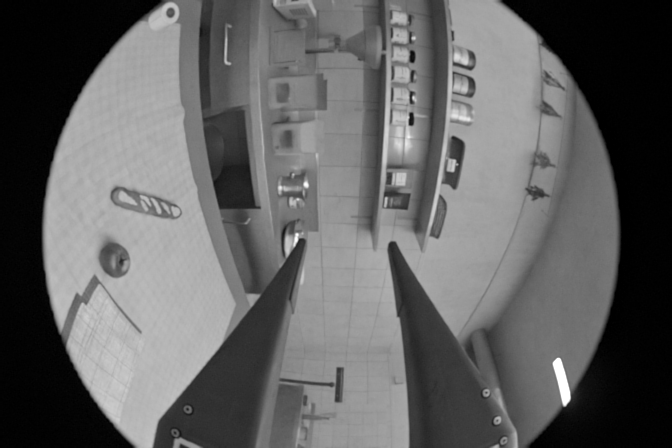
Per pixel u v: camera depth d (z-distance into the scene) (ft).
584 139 2.739
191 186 1.912
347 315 7.251
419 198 4.905
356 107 3.951
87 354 0.563
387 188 4.840
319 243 5.732
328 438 5.646
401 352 8.590
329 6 2.060
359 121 4.104
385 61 2.926
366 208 5.136
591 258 2.949
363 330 7.691
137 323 1.154
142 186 1.254
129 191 1.059
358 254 5.847
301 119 4.080
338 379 2.889
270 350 0.259
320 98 2.272
